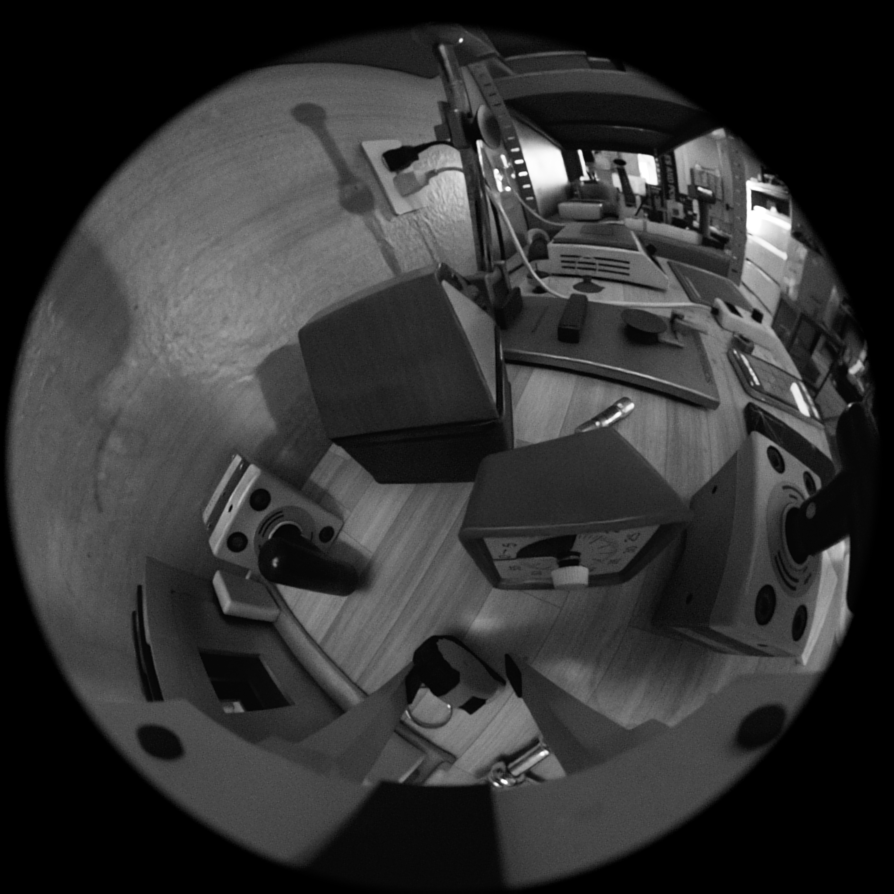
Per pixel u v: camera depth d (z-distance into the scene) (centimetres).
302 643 13.1
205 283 9.7
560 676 8.9
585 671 8.5
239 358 14.7
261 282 13.5
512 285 32.9
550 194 54.7
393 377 11.5
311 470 24.0
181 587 9.2
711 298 17.9
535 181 42.8
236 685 9.3
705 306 16.4
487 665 10.3
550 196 55.1
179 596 8.4
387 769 5.2
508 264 40.0
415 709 9.8
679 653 6.6
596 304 21.2
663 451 13.0
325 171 11.2
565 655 9.4
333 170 11.6
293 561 9.4
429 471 16.8
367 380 11.9
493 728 8.1
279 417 19.5
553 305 23.1
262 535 12.5
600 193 68.0
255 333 15.0
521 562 10.0
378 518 17.9
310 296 17.6
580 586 8.0
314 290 17.7
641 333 15.7
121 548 7.5
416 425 12.8
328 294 19.0
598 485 6.7
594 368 17.1
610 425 14.8
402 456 15.5
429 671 7.9
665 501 5.4
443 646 9.5
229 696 7.8
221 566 16.6
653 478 6.1
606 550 8.3
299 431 21.6
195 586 10.6
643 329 14.9
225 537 10.3
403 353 10.6
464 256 32.3
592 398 17.2
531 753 5.9
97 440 5.5
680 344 14.2
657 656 7.2
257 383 16.8
